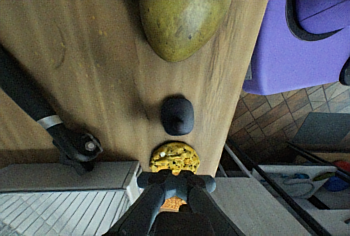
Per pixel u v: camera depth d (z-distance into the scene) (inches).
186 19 2.32
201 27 2.49
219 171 52.66
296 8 6.56
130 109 5.74
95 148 5.98
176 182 3.39
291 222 19.53
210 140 6.70
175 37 2.64
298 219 22.90
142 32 4.35
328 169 34.25
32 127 6.08
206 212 2.18
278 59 7.97
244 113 43.18
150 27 2.69
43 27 4.23
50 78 5.02
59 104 5.55
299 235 17.81
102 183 5.67
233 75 5.11
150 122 6.09
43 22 4.16
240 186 26.39
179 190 3.22
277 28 7.19
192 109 5.49
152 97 5.48
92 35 4.36
